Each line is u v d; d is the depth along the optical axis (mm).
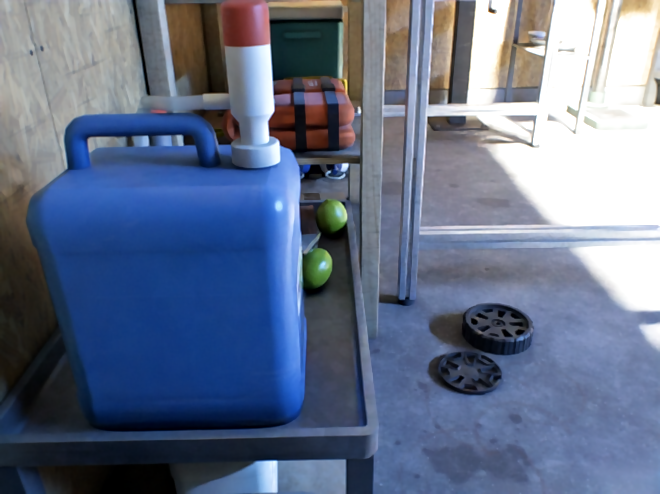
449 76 3267
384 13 1083
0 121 627
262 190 505
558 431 1140
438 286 1660
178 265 520
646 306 1546
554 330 1452
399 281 1534
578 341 1409
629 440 1115
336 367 708
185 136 1458
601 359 1343
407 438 1130
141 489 878
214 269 522
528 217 2098
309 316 812
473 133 3144
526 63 3577
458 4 3014
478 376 1286
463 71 3168
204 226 500
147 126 538
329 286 887
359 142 1366
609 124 3134
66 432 616
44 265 526
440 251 1862
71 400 662
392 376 1301
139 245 507
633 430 1139
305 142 1278
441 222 2071
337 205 1014
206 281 528
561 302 1571
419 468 1062
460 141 3007
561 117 3434
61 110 774
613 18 3209
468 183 2432
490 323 1424
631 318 1495
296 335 582
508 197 2279
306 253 842
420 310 1547
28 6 693
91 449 568
